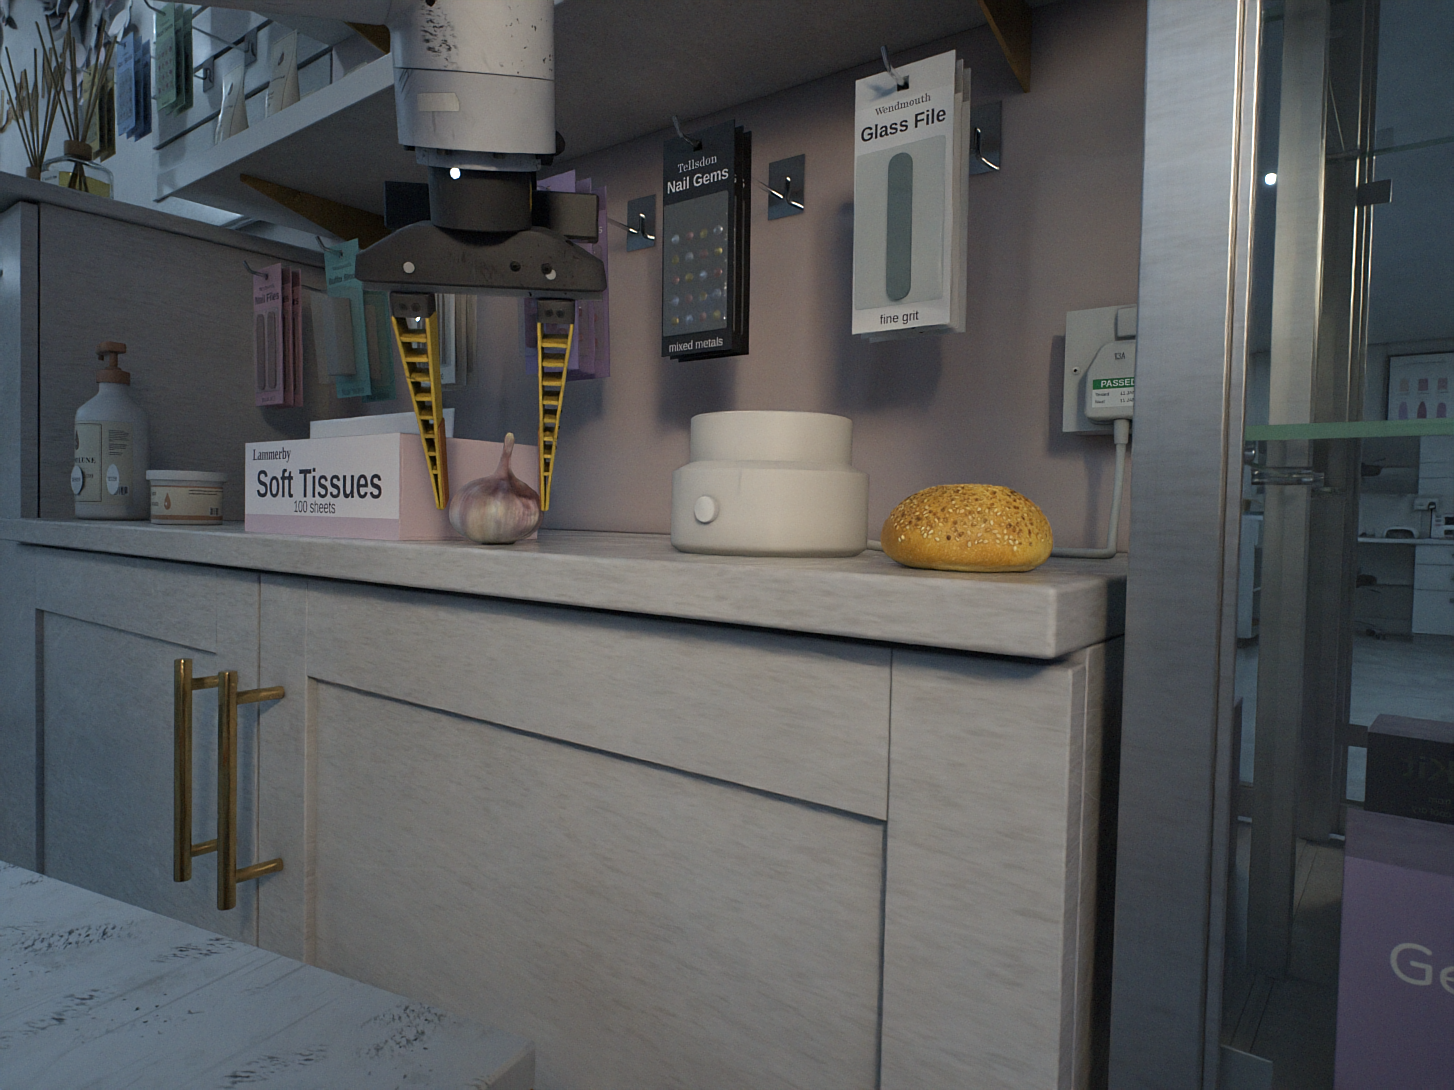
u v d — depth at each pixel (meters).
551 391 0.539
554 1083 0.495
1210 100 0.308
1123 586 0.367
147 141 1.848
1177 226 0.315
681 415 0.922
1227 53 0.305
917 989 0.352
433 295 0.505
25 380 1.071
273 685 0.671
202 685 0.685
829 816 0.386
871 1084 0.374
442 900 0.557
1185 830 0.315
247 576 0.694
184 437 1.210
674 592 0.401
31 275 1.072
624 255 0.969
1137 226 0.654
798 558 0.457
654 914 0.448
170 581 0.783
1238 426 0.308
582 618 0.467
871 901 0.374
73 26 2.108
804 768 0.384
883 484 0.782
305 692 0.642
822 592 0.354
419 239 0.472
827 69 0.799
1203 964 0.313
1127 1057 0.328
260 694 0.647
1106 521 0.669
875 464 0.786
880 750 0.362
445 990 0.556
